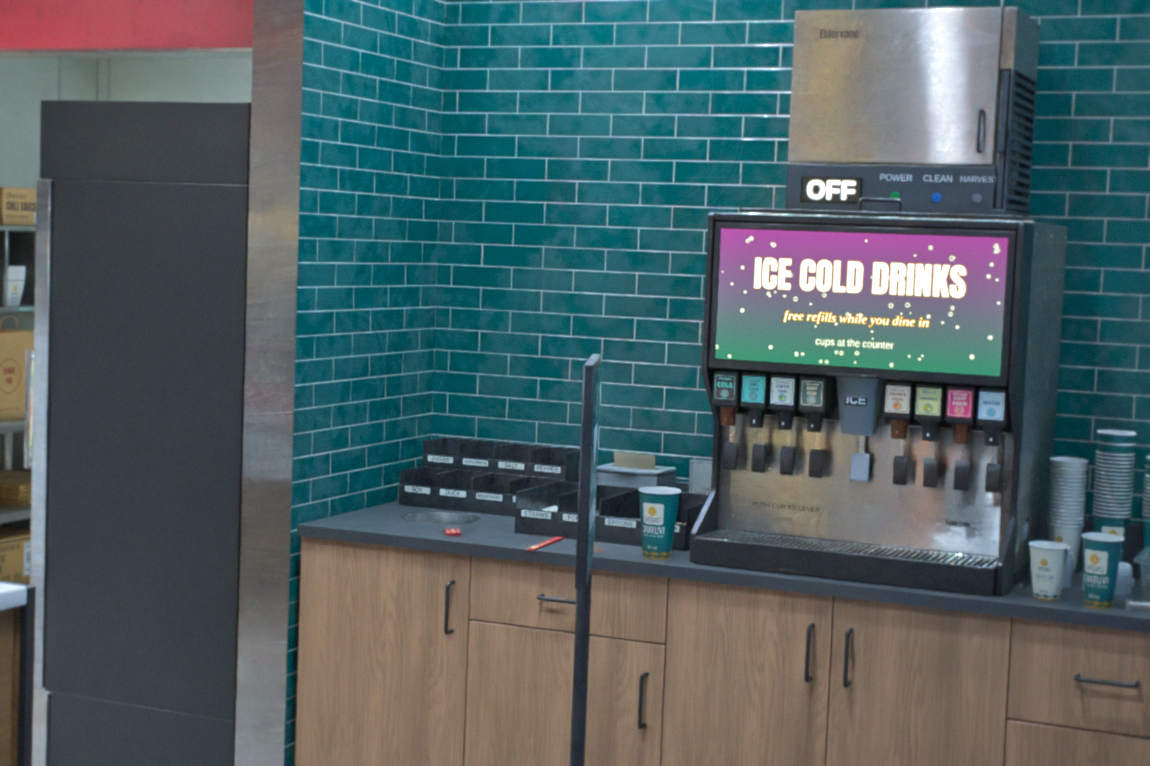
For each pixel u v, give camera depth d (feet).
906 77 15.109
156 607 16.814
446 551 15.506
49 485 17.209
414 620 15.739
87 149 16.825
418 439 18.191
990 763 13.873
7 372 22.750
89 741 17.193
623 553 15.210
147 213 16.609
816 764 14.407
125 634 16.966
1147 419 15.742
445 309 18.309
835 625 14.283
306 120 15.893
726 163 17.079
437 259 18.312
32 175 25.756
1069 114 15.852
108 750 17.113
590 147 17.602
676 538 15.459
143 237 16.641
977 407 14.240
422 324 18.108
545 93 17.754
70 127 16.885
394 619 15.815
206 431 16.495
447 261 18.270
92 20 16.991
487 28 17.955
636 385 17.555
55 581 17.244
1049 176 15.945
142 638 16.894
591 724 15.143
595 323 17.685
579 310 17.743
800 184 15.509
